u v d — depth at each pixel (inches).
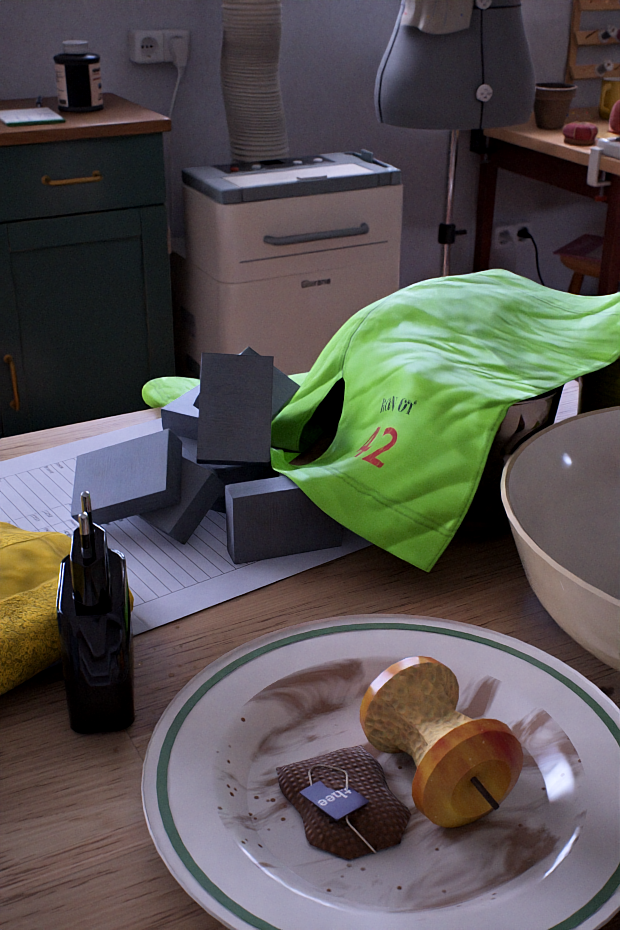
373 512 22.03
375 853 15.65
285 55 99.67
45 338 85.51
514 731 18.01
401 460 22.23
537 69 113.06
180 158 99.01
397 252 90.93
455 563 23.04
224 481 24.09
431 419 22.09
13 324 83.52
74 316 85.90
